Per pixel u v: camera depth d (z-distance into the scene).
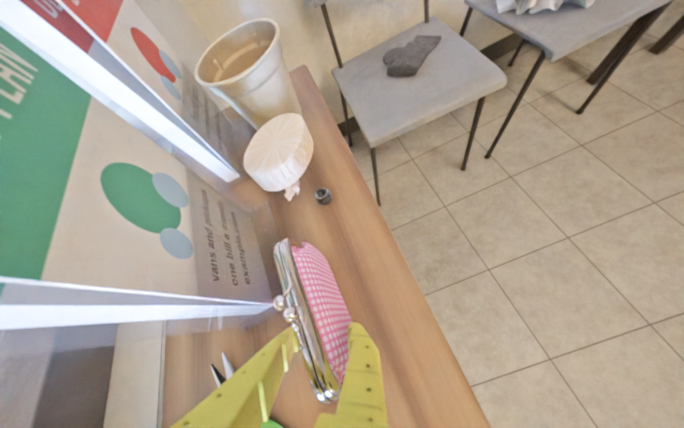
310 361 0.085
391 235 0.175
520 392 0.642
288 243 0.114
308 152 0.186
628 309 0.644
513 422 0.623
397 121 0.603
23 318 0.064
